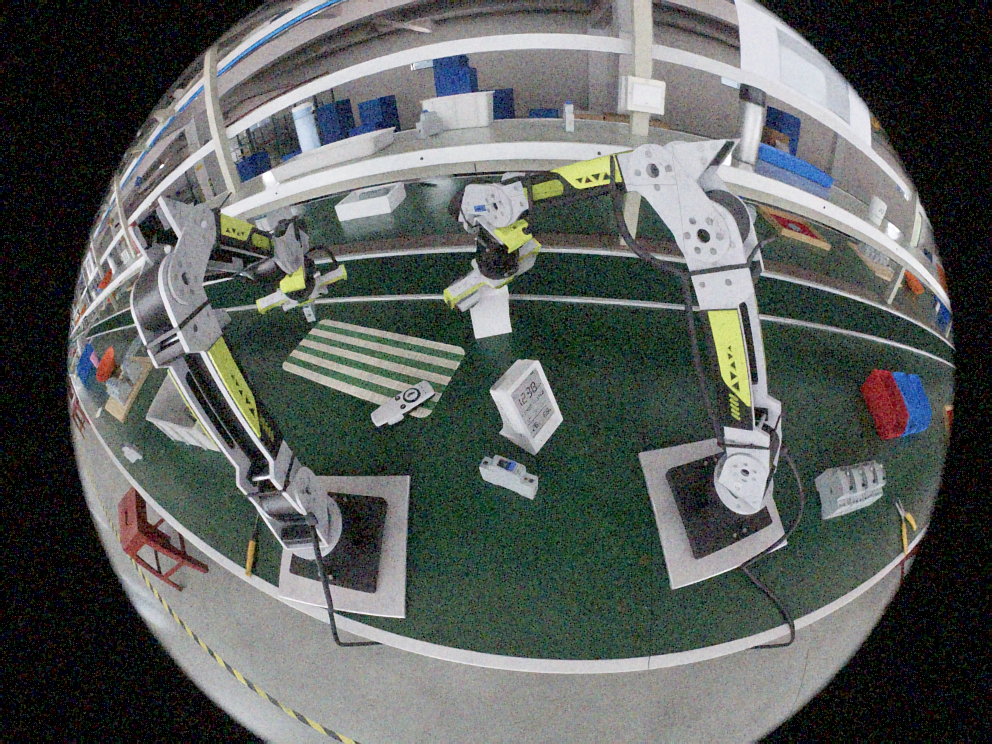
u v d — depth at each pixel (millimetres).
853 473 333
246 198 618
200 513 418
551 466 489
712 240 212
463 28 5539
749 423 274
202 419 229
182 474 471
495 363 631
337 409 579
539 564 394
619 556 391
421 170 771
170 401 546
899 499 297
